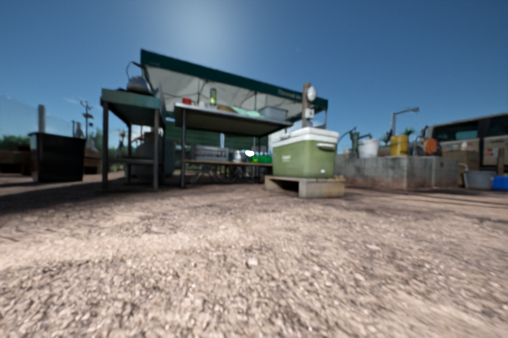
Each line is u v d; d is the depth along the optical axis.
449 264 0.300
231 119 1.500
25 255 0.292
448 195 1.415
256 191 1.332
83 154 1.868
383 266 0.287
